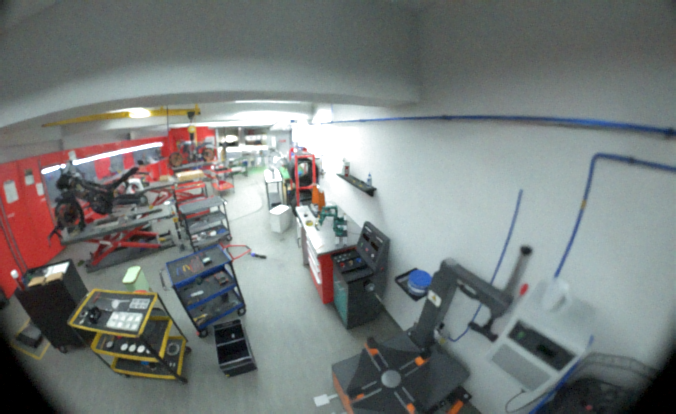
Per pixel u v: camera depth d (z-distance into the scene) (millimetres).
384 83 1191
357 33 1057
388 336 1551
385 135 1775
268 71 902
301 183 3863
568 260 467
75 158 2141
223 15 745
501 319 712
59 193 1661
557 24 438
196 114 3181
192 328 1354
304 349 1402
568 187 510
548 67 537
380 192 1915
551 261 542
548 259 558
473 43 869
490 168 880
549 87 553
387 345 1056
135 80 619
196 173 4876
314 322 1747
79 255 1500
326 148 3443
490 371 646
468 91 961
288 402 846
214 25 739
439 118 1107
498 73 775
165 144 7219
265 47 870
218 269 1815
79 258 1444
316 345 1458
